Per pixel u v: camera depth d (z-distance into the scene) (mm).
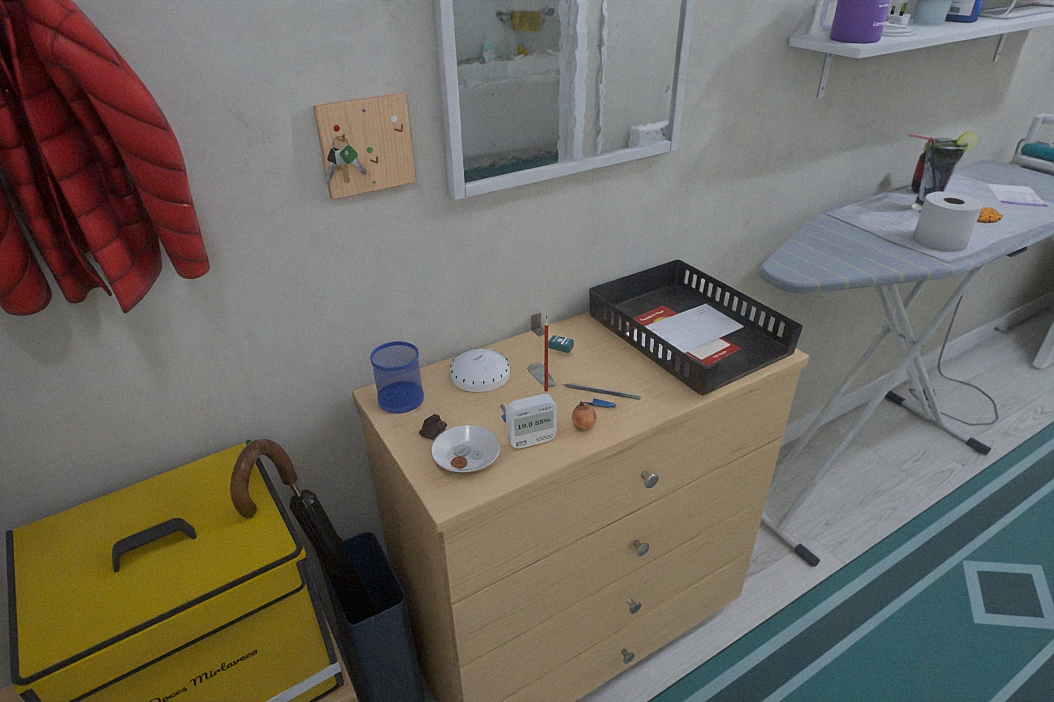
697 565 1488
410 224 1135
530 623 1231
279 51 908
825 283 1386
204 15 844
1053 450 2212
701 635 1678
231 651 934
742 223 1597
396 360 1197
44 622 837
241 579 883
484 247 1238
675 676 1590
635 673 1597
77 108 747
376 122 1009
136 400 1032
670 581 1455
